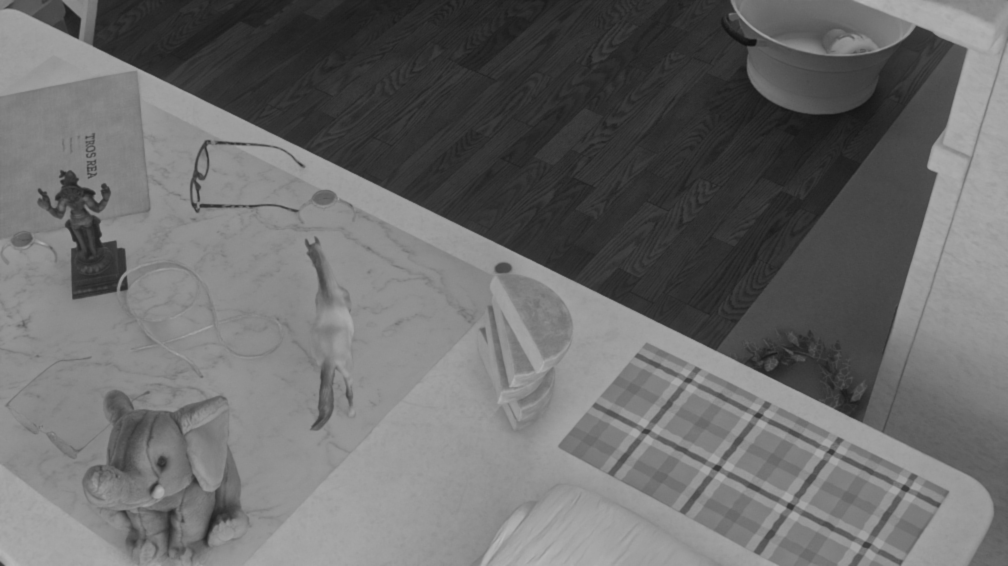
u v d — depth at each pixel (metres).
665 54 3.342
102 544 1.597
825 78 3.069
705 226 2.950
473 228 2.955
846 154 3.097
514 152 3.113
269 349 1.794
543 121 3.182
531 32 3.406
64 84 2.162
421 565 1.577
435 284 1.867
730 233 2.935
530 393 1.673
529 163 3.088
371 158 3.107
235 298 1.855
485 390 1.746
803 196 3.008
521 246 2.918
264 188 1.997
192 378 1.764
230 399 1.740
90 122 2.098
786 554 1.577
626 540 1.526
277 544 1.597
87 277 1.844
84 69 2.194
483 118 3.192
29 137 2.078
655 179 3.049
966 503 1.618
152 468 1.437
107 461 1.504
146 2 3.527
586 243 2.921
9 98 2.142
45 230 1.944
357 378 1.761
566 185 3.039
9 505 1.634
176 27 3.451
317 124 3.188
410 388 1.749
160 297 1.858
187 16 3.481
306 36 3.412
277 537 1.604
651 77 3.284
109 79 2.167
